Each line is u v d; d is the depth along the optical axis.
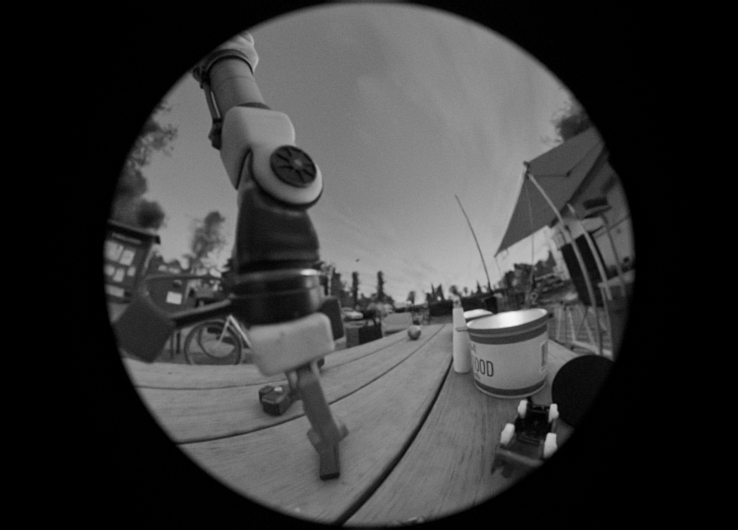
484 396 0.118
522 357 0.099
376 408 0.150
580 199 1.032
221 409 0.079
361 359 0.400
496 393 0.107
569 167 0.661
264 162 0.059
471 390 0.144
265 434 0.072
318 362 0.291
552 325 1.210
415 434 0.097
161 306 0.798
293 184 0.073
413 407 0.142
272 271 0.067
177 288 1.074
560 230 1.994
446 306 7.979
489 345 0.140
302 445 0.071
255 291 0.058
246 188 0.056
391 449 0.073
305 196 0.085
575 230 1.429
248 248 0.055
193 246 8.019
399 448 0.074
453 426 0.087
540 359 0.086
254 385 0.170
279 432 0.082
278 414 0.110
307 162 0.081
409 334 0.616
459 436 0.070
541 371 0.080
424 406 0.139
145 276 6.170
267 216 0.064
